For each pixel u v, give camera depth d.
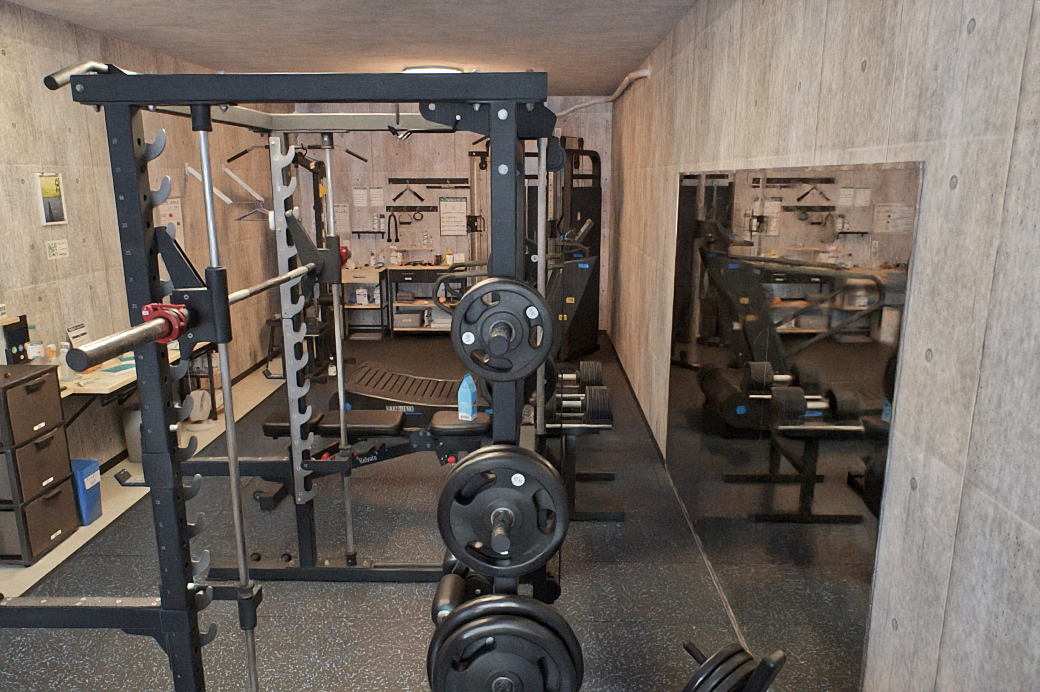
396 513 4.102
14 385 3.408
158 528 2.101
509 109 1.818
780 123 2.497
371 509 4.151
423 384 5.662
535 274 3.198
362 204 8.523
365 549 3.703
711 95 3.497
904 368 1.646
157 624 2.180
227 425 2.046
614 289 7.869
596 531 3.889
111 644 2.949
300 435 3.233
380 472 4.674
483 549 2.012
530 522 1.932
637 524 3.967
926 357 1.553
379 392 5.274
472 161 7.561
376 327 8.847
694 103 3.877
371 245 8.628
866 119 1.843
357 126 2.947
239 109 2.635
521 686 2.019
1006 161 1.291
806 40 2.259
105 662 2.840
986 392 1.345
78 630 3.041
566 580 3.415
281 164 2.969
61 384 4.097
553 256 5.657
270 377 3.200
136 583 3.394
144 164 1.917
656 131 5.121
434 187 8.410
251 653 2.209
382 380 5.577
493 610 2.042
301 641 2.967
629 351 6.561
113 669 2.799
